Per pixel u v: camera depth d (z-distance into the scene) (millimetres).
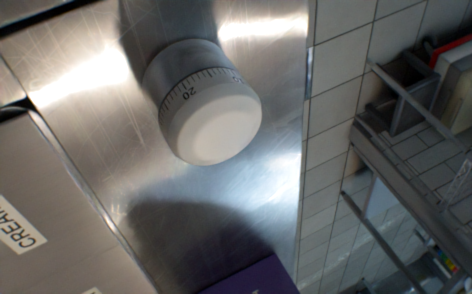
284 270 567
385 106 2288
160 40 256
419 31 1943
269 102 346
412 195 1995
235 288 558
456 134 2146
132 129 297
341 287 4768
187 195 387
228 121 241
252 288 556
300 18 296
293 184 467
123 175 327
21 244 317
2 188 270
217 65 246
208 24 263
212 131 241
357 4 1626
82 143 285
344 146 2398
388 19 1777
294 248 609
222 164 378
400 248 4764
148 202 367
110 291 435
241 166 394
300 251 3287
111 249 380
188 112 230
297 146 415
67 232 334
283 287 553
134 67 261
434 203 1924
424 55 2110
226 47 284
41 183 283
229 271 559
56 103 253
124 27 238
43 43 222
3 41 211
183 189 378
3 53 216
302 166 2337
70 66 240
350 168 2641
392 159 2094
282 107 359
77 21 223
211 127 238
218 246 491
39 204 297
